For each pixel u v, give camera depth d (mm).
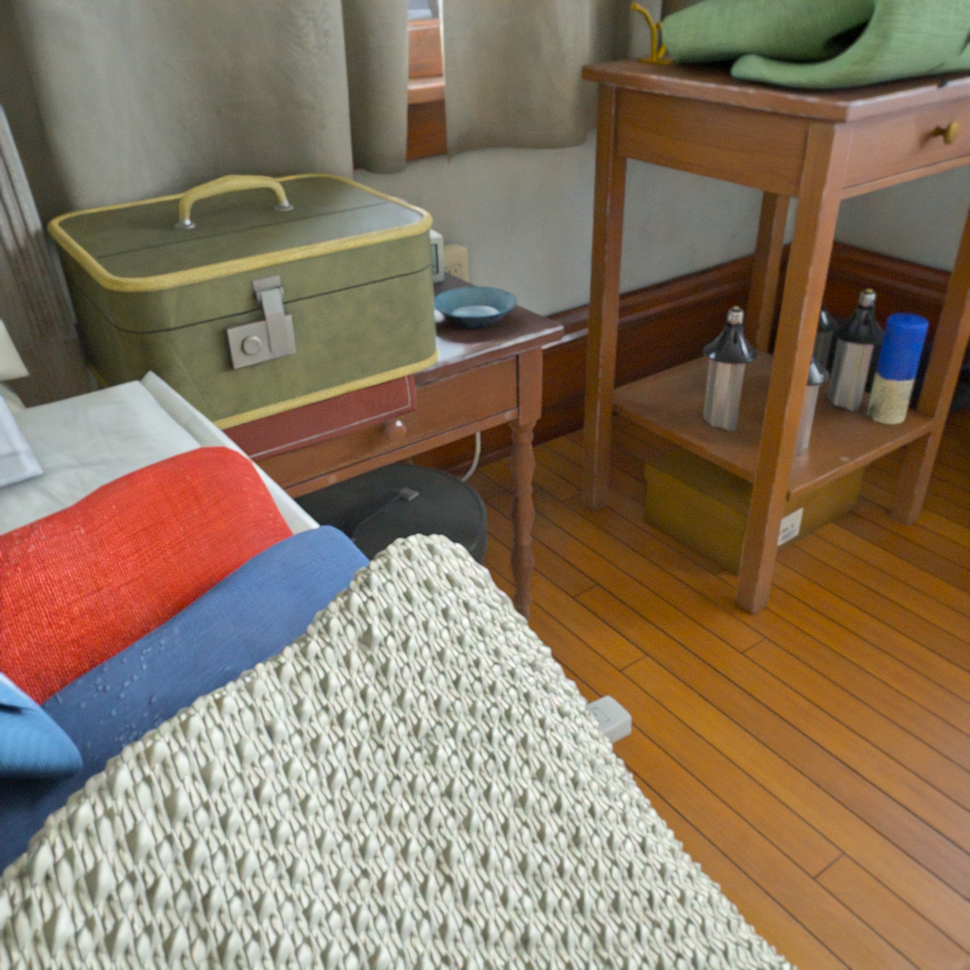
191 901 248
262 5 1127
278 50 1151
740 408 1594
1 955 227
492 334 1171
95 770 350
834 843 1104
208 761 277
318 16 1133
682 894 314
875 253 2124
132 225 1016
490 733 327
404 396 1077
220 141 1228
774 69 1112
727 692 1320
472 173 1606
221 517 511
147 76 1160
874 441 1484
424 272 1023
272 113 1194
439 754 313
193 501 513
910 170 1216
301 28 1134
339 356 1003
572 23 1357
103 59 1038
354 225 996
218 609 422
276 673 315
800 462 1434
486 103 1436
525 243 1738
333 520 1439
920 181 1994
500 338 1159
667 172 1876
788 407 1270
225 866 258
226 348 925
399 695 327
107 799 258
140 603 458
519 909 290
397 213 1032
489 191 1642
